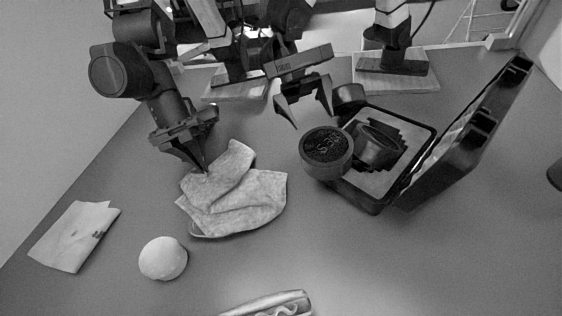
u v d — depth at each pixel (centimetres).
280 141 60.4
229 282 40.5
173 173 59.6
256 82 77.7
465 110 39.1
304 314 32.3
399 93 64.1
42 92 56.9
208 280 41.3
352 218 44.1
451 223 40.5
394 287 36.0
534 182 42.6
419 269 36.9
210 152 62.3
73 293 44.0
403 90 63.2
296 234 43.9
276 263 41.2
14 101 52.1
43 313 42.6
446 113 56.8
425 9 249.5
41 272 48.0
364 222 43.2
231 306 38.1
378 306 34.8
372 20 254.3
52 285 45.8
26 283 47.0
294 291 34.3
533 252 35.8
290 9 42.5
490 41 68.8
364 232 42.0
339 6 295.7
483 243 37.7
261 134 63.4
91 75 30.3
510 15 212.7
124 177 61.8
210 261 43.5
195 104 78.5
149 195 56.3
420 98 61.8
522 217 39.2
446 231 39.8
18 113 52.7
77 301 42.9
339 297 36.4
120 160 66.5
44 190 57.6
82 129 65.9
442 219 41.2
